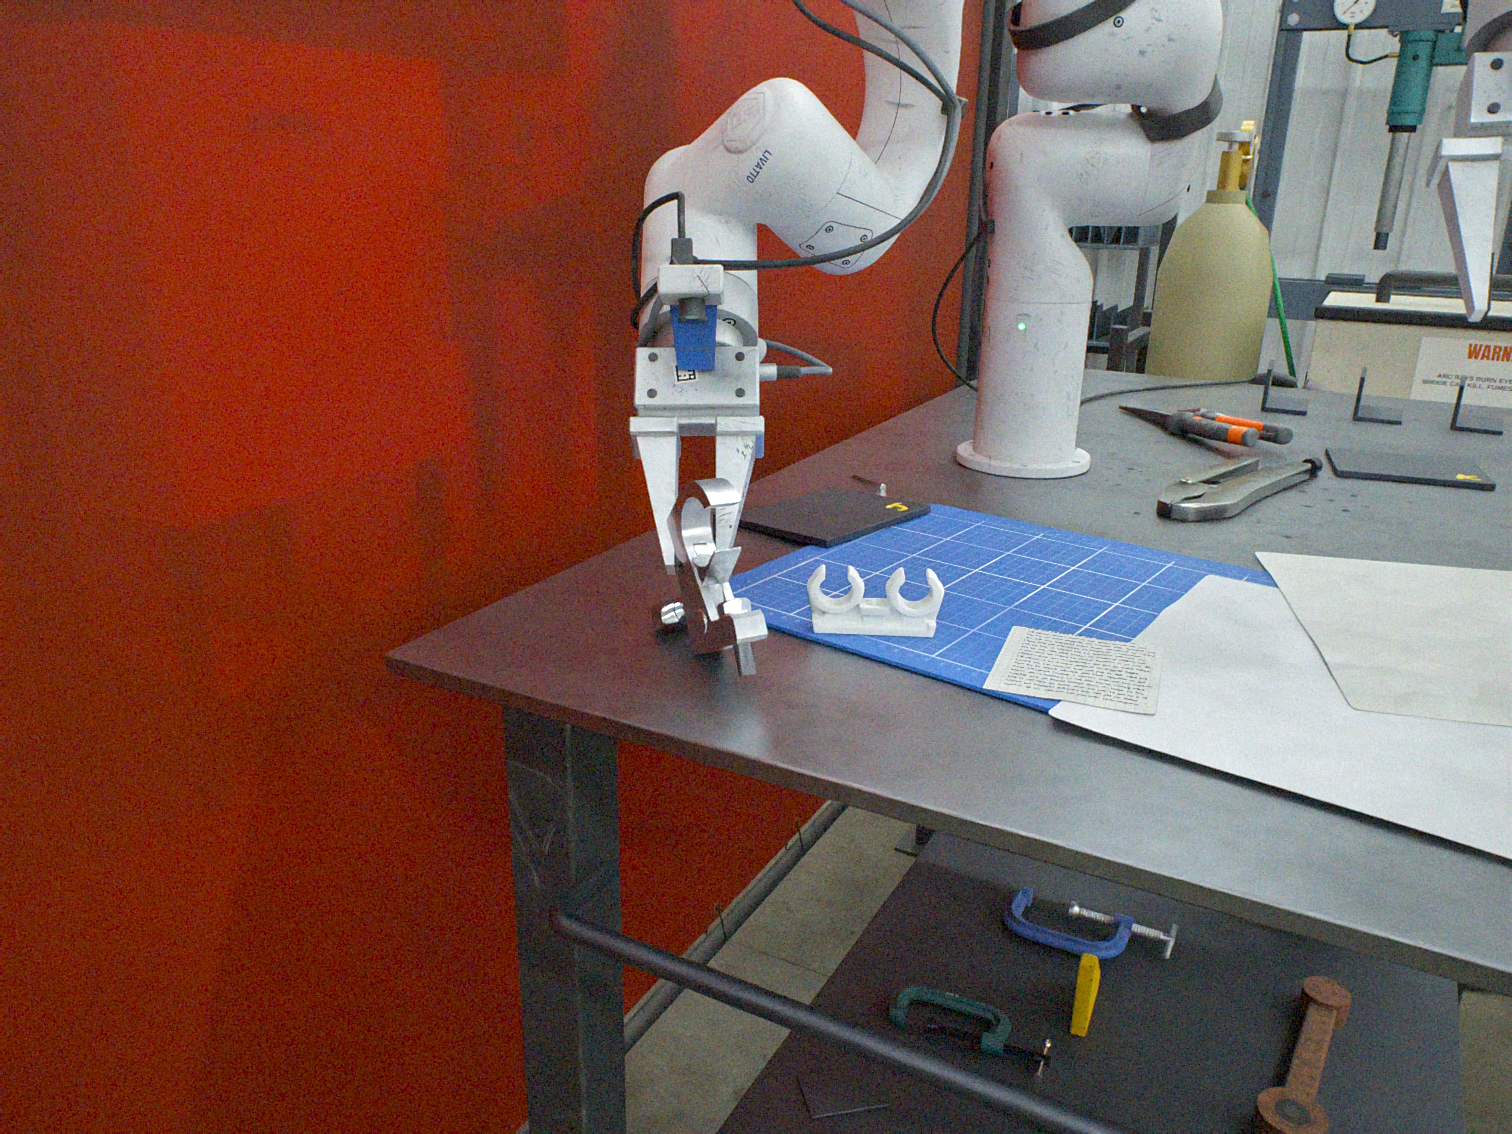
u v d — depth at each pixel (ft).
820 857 6.553
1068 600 2.435
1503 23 1.987
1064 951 4.409
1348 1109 3.685
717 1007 5.373
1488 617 2.375
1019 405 3.419
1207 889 1.490
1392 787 1.707
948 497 3.223
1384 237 10.718
